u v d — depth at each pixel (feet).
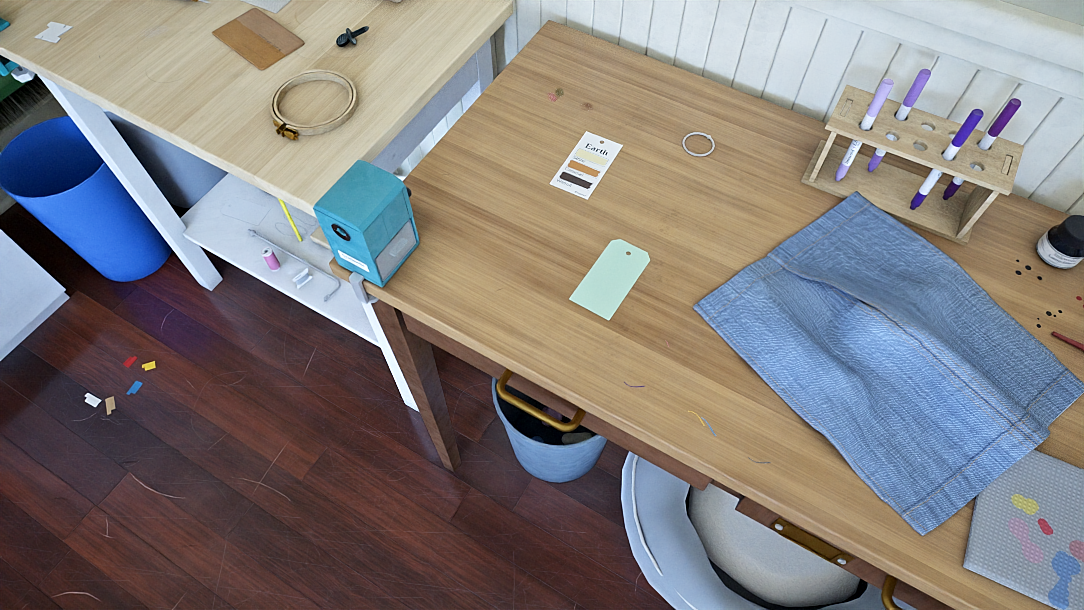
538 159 2.902
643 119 3.014
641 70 3.173
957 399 2.244
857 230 2.681
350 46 3.227
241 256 4.878
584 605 4.306
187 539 4.533
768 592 4.157
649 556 4.055
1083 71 2.308
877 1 2.482
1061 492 2.154
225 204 5.116
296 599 4.339
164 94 3.076
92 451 4.845
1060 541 2.080
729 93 3.091
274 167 2.850
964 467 2.198
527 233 2.706
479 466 4.764
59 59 3.202
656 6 3.082
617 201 2.783
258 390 5.071
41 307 5.077
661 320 2.502
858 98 2.629
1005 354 2.407
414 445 4.846
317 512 4.614
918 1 2.415
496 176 2.856
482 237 2.698
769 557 4.224
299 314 5.396
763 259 2.618
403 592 4.355
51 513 4.626
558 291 2.569
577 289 2.571
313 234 4.896
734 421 2.302
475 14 3.336
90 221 4.876
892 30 2.577
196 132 2.955
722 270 2.609
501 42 3.753
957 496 2.157
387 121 2.977
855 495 2.173
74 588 4.384
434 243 2.686
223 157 2.881
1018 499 2.145
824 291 2.540
